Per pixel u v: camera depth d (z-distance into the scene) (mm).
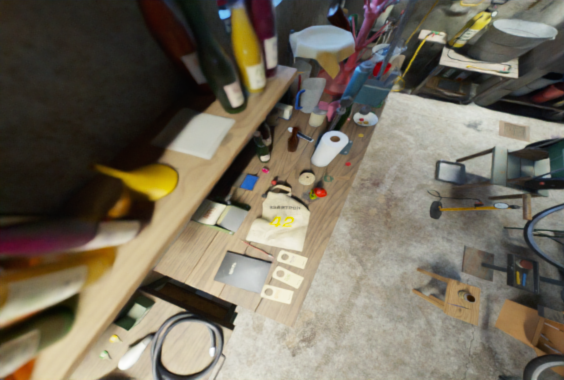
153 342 536
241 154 827
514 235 1434
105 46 240
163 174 282
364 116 897
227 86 282
